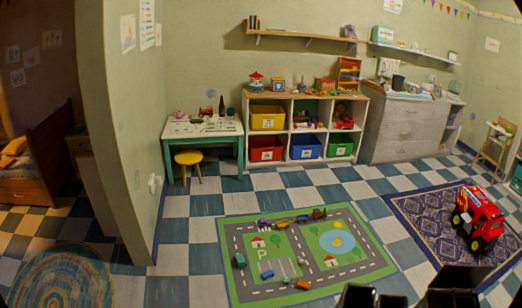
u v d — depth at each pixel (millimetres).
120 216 1322
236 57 2521
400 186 2532
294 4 2345
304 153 2795
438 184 2562
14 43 1780
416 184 2564
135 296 1318
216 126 2390
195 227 1954
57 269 1325
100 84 975
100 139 1093
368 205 2257
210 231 1928
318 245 1828
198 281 1502
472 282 847
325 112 2723
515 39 2021
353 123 2731
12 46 1785
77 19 809
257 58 2564
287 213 2153
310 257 1724
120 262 1540
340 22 2506
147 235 1519
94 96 993
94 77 953
